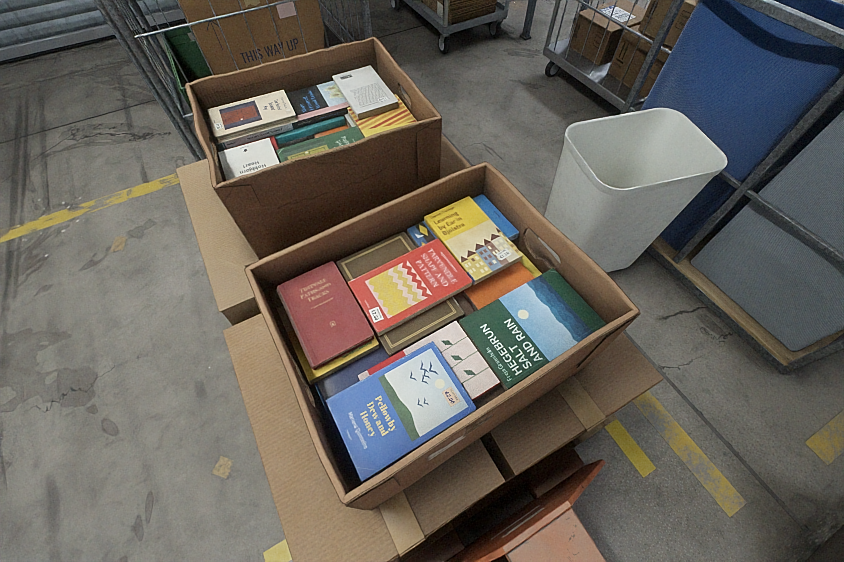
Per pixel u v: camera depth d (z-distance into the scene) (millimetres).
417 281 677
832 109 1037
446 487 675
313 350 609
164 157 1824
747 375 1226
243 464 1102
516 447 708
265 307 589
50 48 2326
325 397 603
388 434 540
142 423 1166
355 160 826
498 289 706
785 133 1000
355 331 626
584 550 634
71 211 1639
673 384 1213
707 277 1363
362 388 576
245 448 1125
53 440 1142
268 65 969
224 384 1228
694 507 1033
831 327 1084
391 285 673
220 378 1239
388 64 999
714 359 1256
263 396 764
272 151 904
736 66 1045
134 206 1654
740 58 1036
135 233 1572
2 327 1347
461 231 738
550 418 735
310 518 652
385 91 997
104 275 1461
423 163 926
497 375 605
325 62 1026
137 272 1467
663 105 1238
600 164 1295
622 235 1200
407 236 754
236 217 806
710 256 1319
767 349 1233
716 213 1195
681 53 1126
